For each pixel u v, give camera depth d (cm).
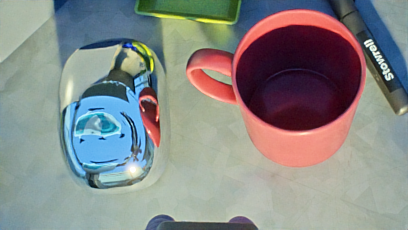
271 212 40.2
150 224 26.9
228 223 16.8
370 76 42.1
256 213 40.3
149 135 38.3
